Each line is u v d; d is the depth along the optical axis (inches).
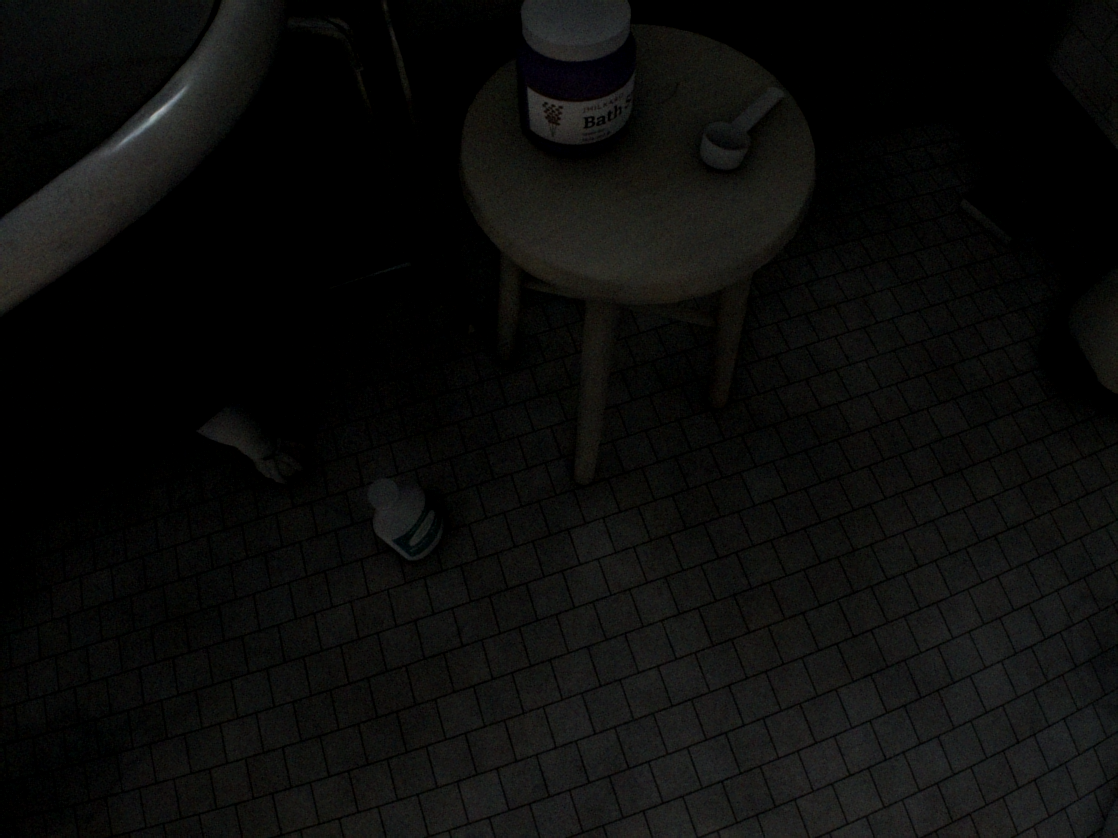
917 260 41.40
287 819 30.64
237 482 37.06
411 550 32.94
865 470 36.36
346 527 35.95
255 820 30.62
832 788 30.56
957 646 32.74
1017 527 34.89
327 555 35.41
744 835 29.96
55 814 30.58
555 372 39.07
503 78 23.07
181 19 29.22
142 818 30.61
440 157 45.42
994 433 36.95
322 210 44.02
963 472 36.15
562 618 33.90
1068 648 32.40
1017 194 42.41
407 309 40.94
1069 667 32.04
